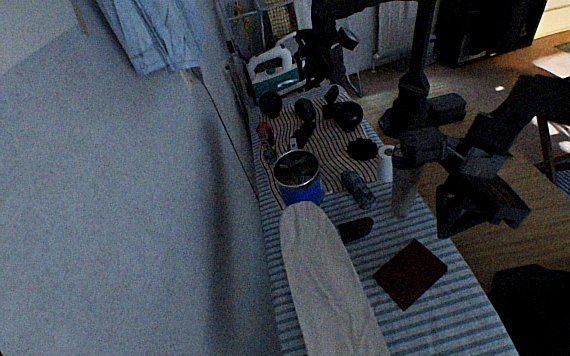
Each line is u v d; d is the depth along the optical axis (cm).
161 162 50.3
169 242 45.3
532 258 56.5
